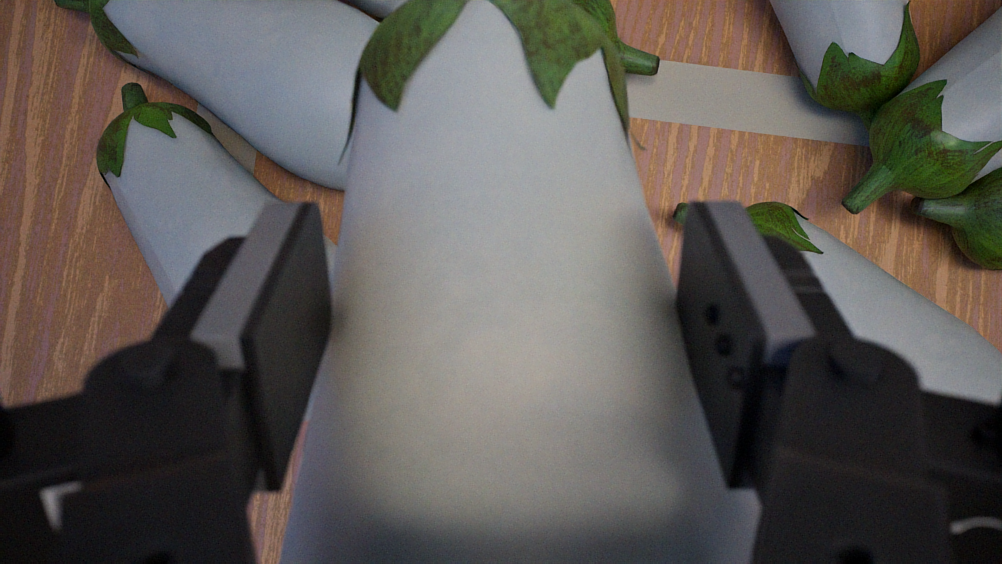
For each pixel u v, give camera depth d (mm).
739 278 102
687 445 111
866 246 418
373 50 146
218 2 356
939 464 80
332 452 116
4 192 406
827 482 64
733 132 421
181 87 376
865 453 74
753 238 110
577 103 138
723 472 104
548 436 105
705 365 113
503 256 119
